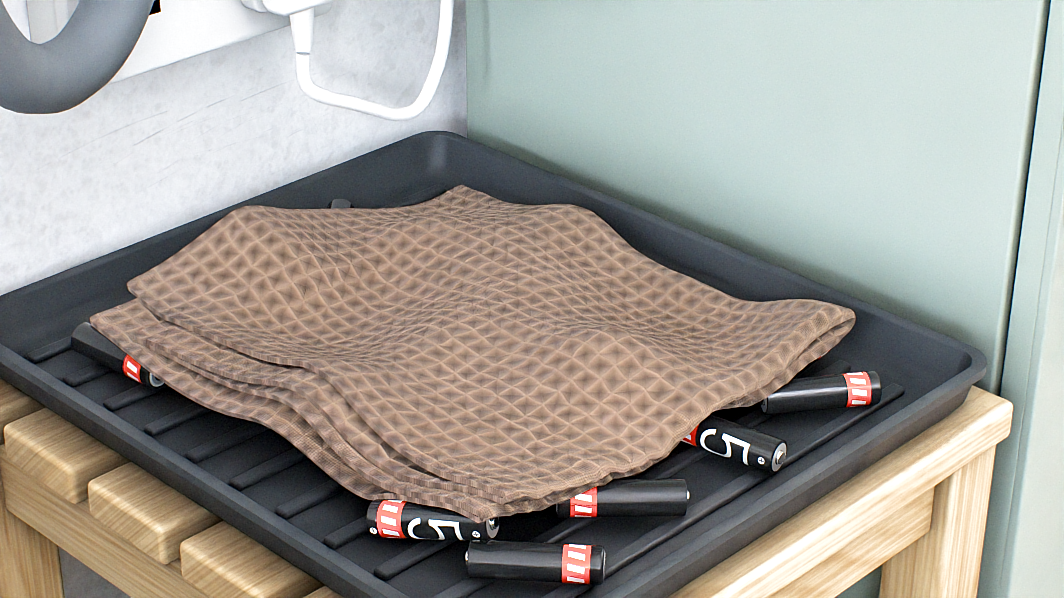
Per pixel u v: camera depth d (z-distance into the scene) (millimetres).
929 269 914
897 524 872
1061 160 849
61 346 909
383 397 813
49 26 895
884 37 889
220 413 867
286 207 1011
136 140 975
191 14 927
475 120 1096
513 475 772
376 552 780
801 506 803
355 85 1066
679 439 810
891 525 869
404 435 796
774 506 777
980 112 867
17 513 909
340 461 804
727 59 956
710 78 968
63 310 932
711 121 976
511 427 811
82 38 839
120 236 988
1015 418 912
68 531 880
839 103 918
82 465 841
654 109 1000
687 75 977
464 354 857
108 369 894
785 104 941
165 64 927
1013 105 854
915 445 855
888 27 885
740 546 780
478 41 1073
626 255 952
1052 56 836
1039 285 878
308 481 822
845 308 879
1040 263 874
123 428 818
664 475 823
